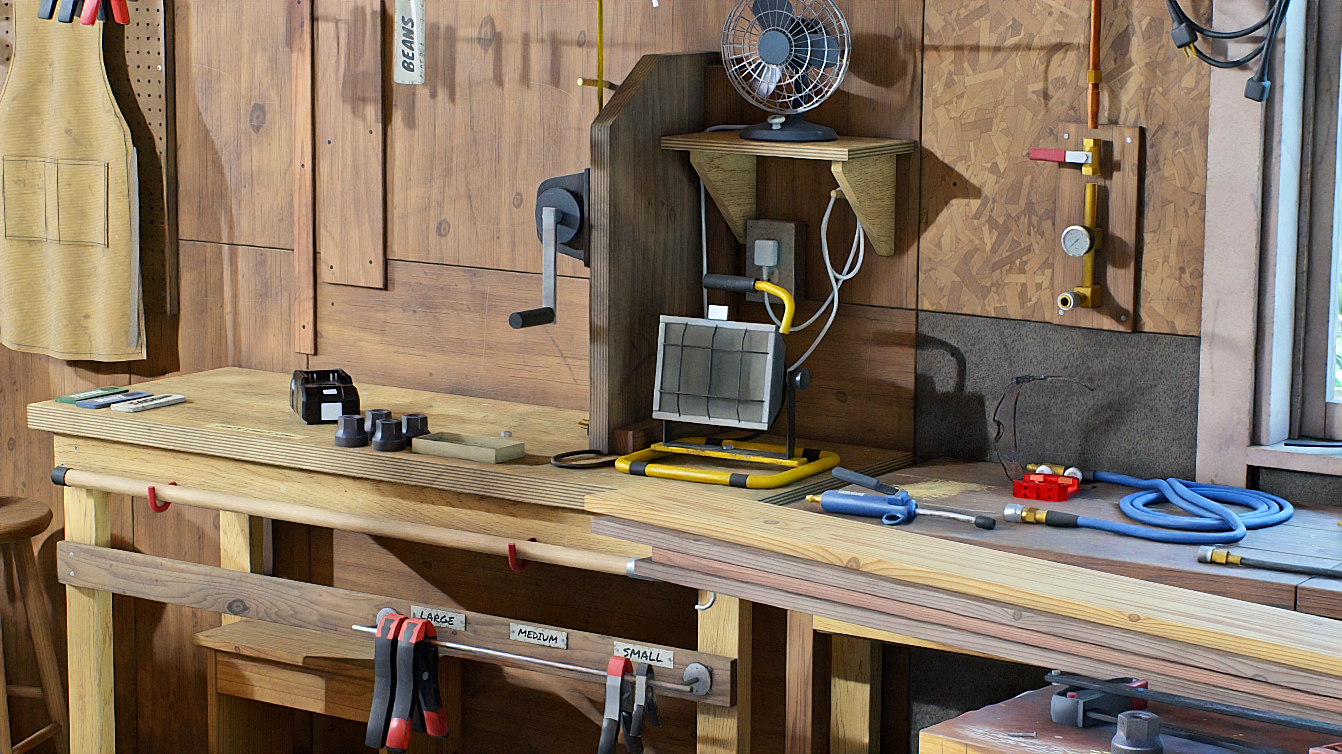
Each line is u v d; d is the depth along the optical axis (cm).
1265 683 312.9
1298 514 414.8
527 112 491.2
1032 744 301.6
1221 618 323.1
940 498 423.6
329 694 498.8
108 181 534.9
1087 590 335.6
